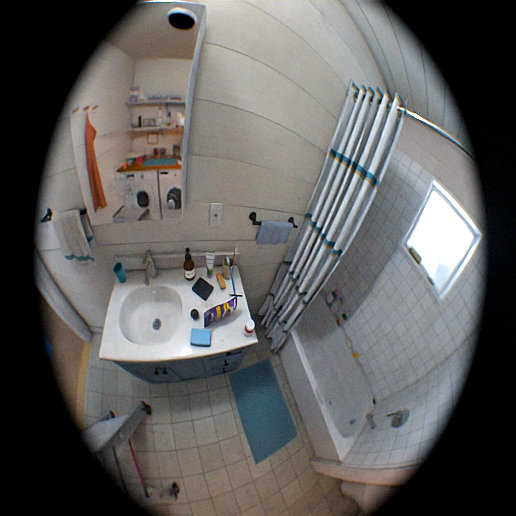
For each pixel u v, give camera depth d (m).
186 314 0.633
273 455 0.741
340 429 0.772
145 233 0.583
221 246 0.860
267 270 1.195
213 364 0.799
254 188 0.722
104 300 0.625
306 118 0.573
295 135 0.617
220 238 0.823
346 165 0.618
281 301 1.223
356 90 0.454
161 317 0.675
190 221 0.678
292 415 1.026
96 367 0.536
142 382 0.760
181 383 0.937
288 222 0.887
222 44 0.278
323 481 0.551
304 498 0.447
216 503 0.352
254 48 0.319
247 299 1.347
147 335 0.571
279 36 0.300
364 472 0.276
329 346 1.456
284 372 1.323
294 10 0.221
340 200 0.687
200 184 0.594
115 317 0.428
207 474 0.508
